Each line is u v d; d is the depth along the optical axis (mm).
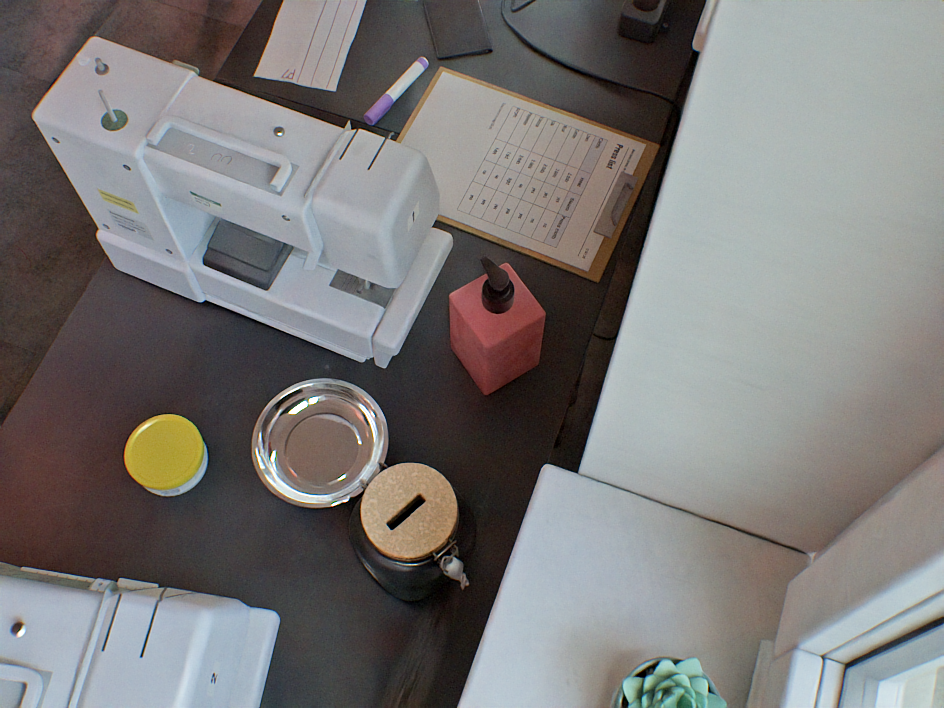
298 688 1019
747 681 767
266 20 1411
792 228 471
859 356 543
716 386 629
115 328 1197
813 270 493
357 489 1075
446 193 1279
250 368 1175
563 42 1396
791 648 690
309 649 1036
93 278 1227
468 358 1135
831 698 662
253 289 1123
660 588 798
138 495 1107
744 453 698
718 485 762
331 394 1139
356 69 1373
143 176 992
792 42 378
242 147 950
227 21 2389
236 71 1370
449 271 1234
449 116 1332
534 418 1150
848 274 485
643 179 1292
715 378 621
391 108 1344
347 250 993
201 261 1137
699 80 411
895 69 371
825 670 670
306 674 1025
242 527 1092
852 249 468
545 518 822
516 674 768
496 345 1055
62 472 1118
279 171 939
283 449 1119
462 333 1103
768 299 527
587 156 1305
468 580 1068
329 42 1392
